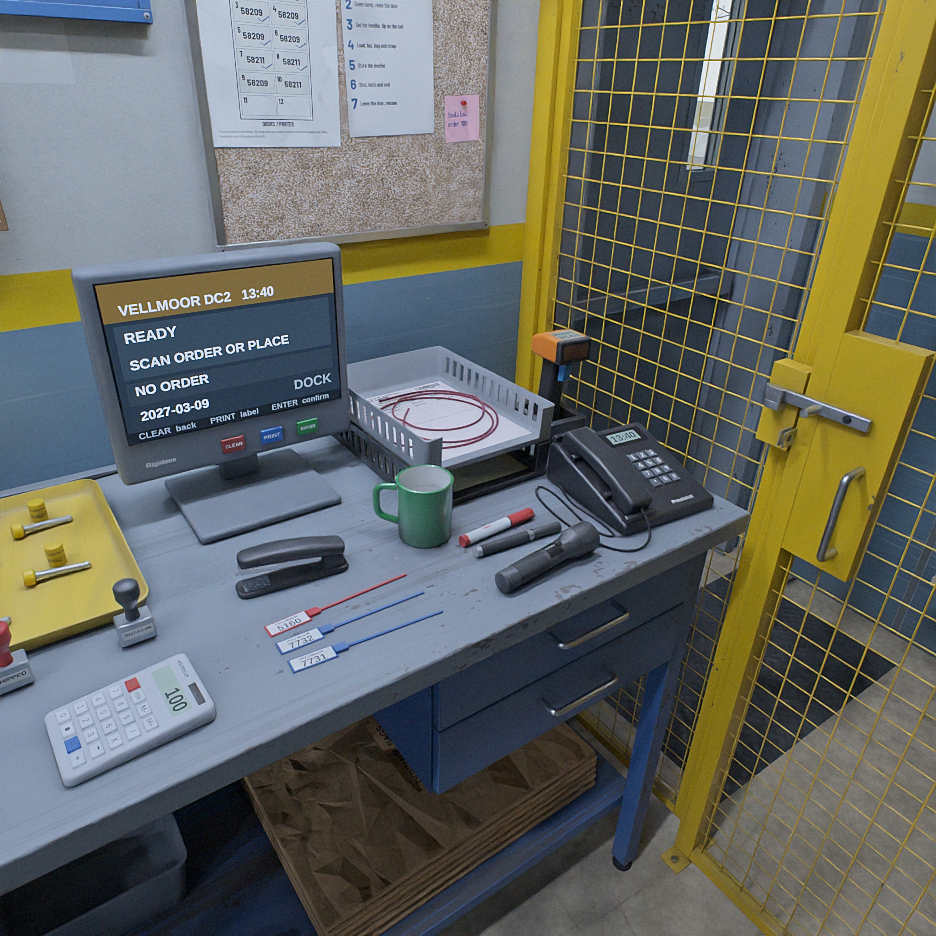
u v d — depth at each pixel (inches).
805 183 80.76
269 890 51.52
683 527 42.73
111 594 35.72
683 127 77.06
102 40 38.20
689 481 45.18
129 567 37.28
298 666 31.75
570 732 59.50
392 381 53.83
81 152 39.72
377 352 56.29
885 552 88.66
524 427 48.17
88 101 38.95
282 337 41.18
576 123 57.68
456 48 49.07
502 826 53.34
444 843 50.57
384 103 47.71
